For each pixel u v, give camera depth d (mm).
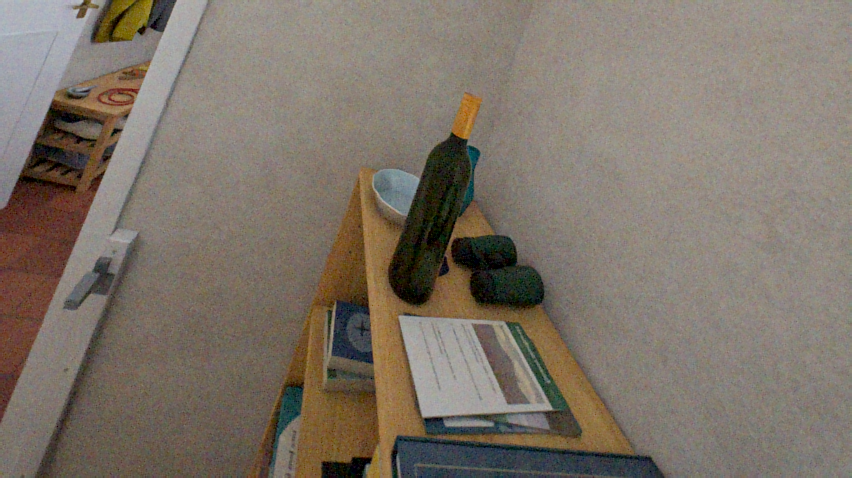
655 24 521
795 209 314
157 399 688
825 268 286
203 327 706
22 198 1435
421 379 339
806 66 343
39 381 630
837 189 295
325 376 573
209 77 702
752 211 342
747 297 323
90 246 645
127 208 672
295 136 743
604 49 598
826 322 276
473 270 539
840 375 261
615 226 467
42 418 618
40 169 1537
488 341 411
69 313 639
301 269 750
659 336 376
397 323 397
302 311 752
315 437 502
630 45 550
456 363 369
